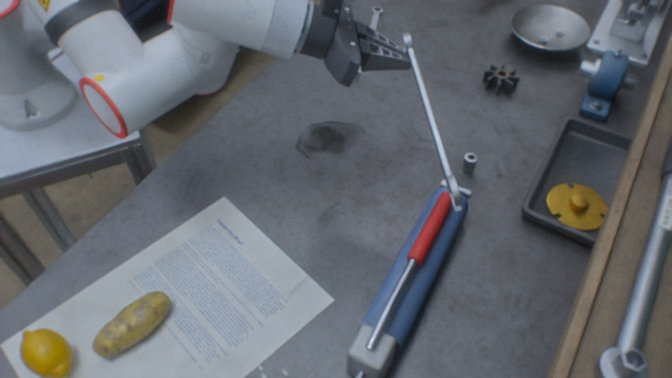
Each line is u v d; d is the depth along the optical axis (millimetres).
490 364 650
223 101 2303
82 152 960
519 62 1019
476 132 901
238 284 718
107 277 725
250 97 957
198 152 873
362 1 1152
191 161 860
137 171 1040
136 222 785
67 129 997
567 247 756
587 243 743
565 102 948
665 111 697
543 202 803
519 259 744
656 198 606
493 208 800
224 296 707
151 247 756
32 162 945
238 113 931
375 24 1087
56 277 727
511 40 1063
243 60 2481
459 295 709
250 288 715
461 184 829
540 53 1036
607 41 1040
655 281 515
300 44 608
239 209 799
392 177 838
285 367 648
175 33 630
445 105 943
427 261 680
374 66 638
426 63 1017
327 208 800
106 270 734
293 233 772
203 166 853
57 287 717
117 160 1004
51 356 613
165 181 834
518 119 920
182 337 671
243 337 671
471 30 1084
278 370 646
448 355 657
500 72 966
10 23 872
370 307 653
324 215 792
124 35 605
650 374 480
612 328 507
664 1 1128
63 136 985
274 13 577
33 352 611
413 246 664
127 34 609
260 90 969
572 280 723
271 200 810
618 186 610
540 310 695
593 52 1034
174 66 624
